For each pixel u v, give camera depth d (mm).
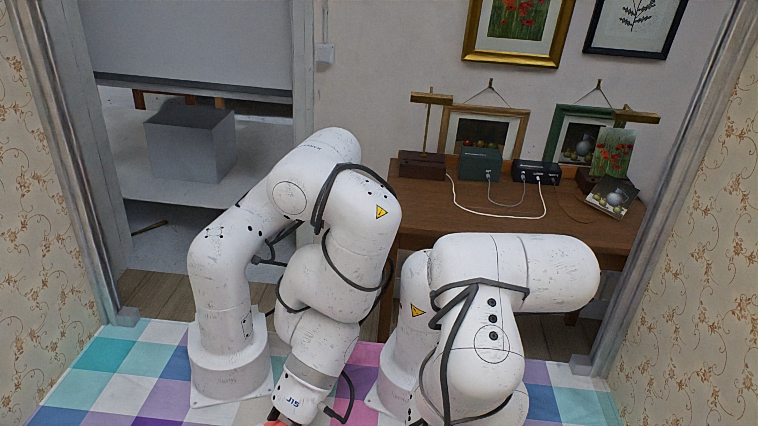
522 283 467
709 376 601
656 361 721
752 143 566
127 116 3456
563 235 511
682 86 1756
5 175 654
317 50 1768
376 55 1789
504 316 441
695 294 645
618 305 793
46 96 686
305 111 1899
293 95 1890
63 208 774
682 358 659
